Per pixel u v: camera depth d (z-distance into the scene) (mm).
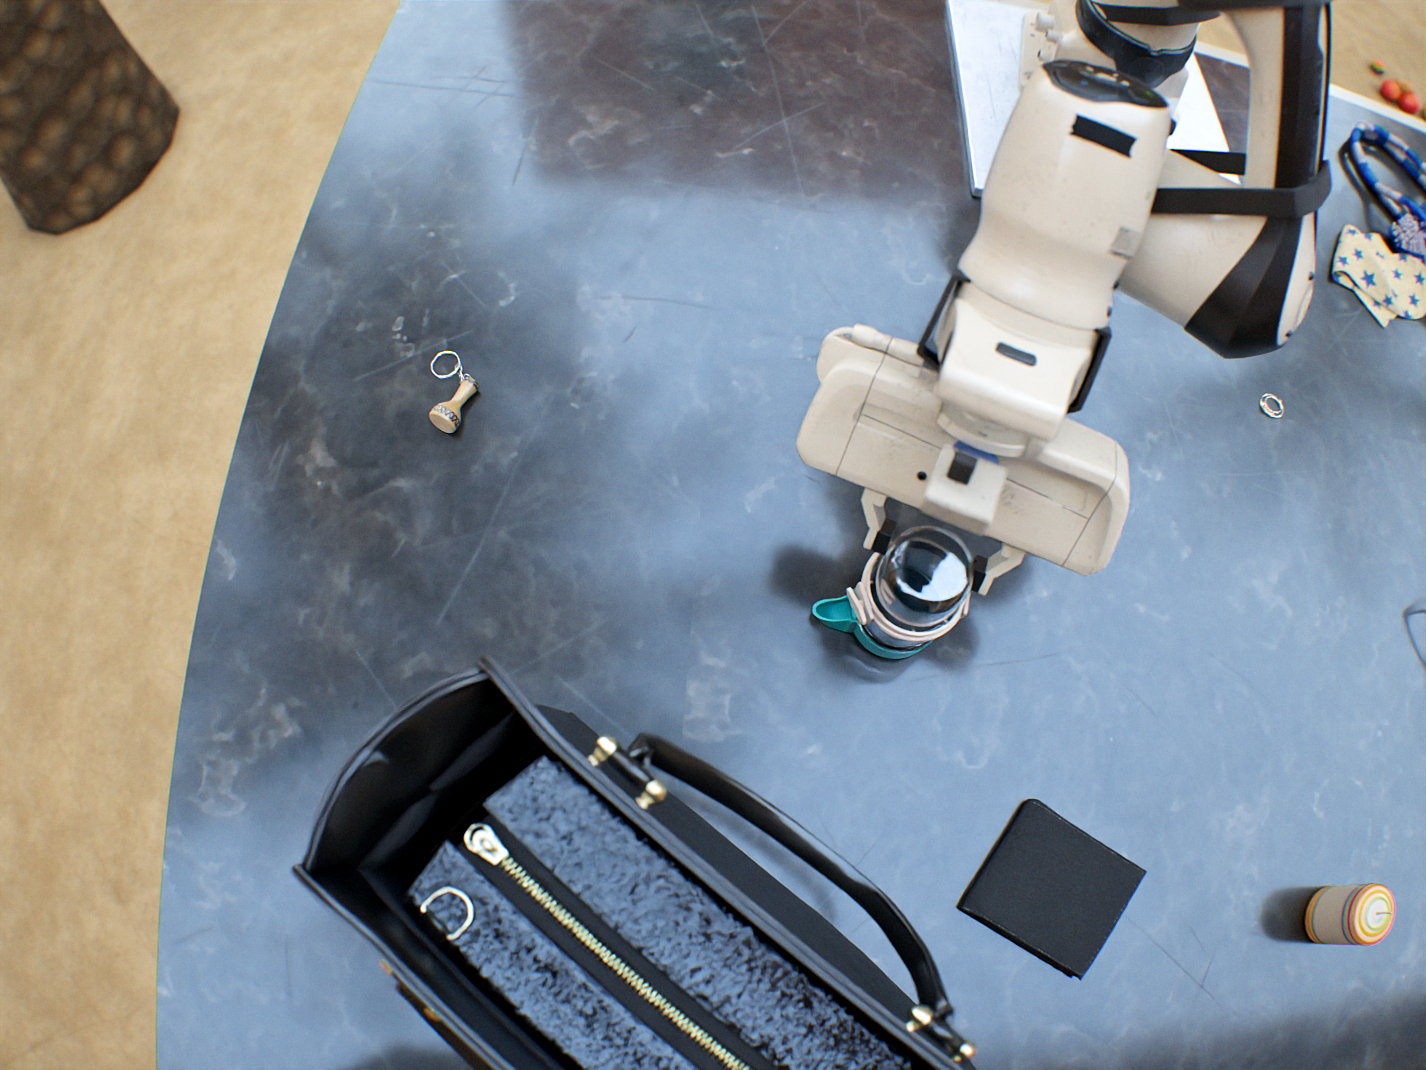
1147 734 659
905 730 659
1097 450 511
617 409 740
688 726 657
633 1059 399
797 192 818
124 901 1394
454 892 420
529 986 411
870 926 612
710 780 482
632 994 411
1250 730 660
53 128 1618
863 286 785
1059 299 442
